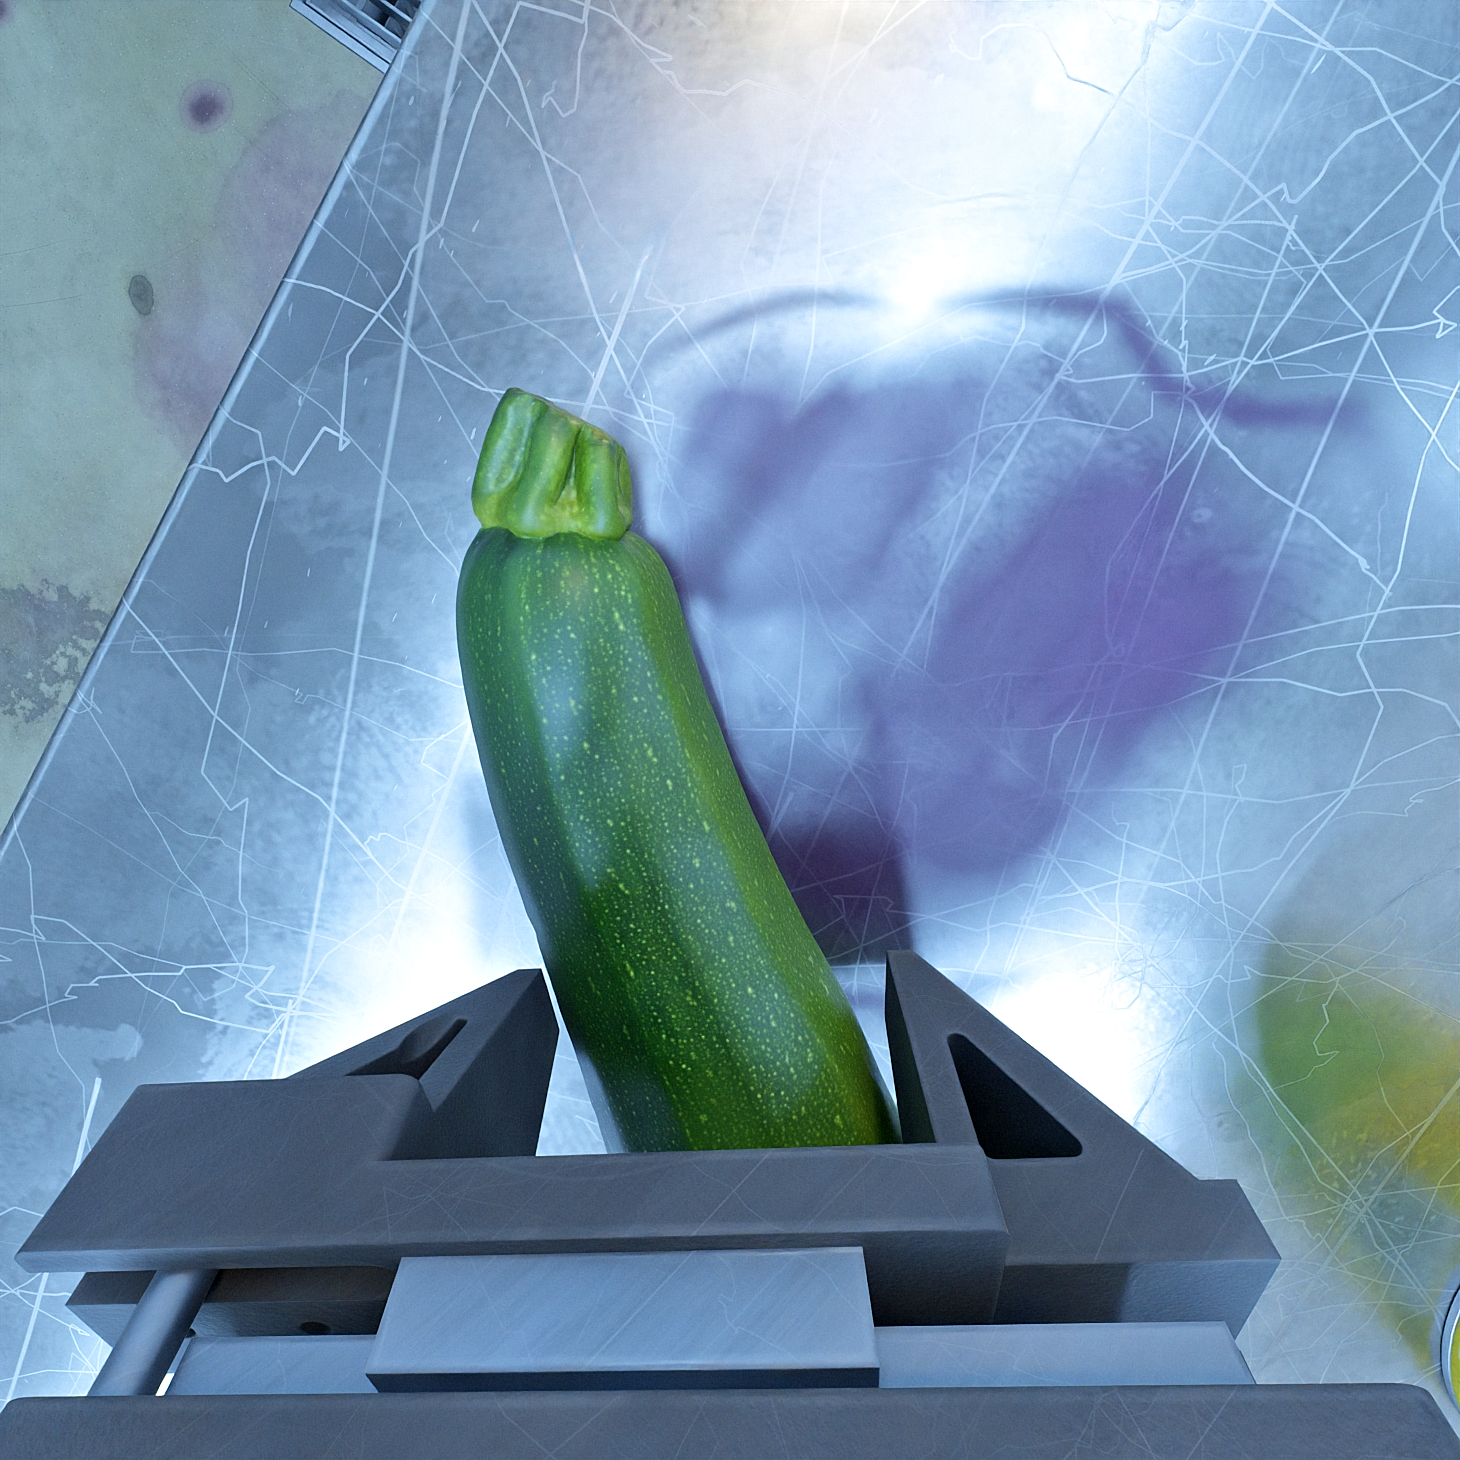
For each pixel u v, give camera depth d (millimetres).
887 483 127
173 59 883
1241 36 113
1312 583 128
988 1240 62
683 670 109
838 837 140
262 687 138
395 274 124
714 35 116
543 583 97
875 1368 56
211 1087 79
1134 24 114
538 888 106
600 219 121
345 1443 53
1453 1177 149
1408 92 114
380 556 132
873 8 114
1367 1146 149
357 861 144
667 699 103
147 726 140
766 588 131
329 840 143
